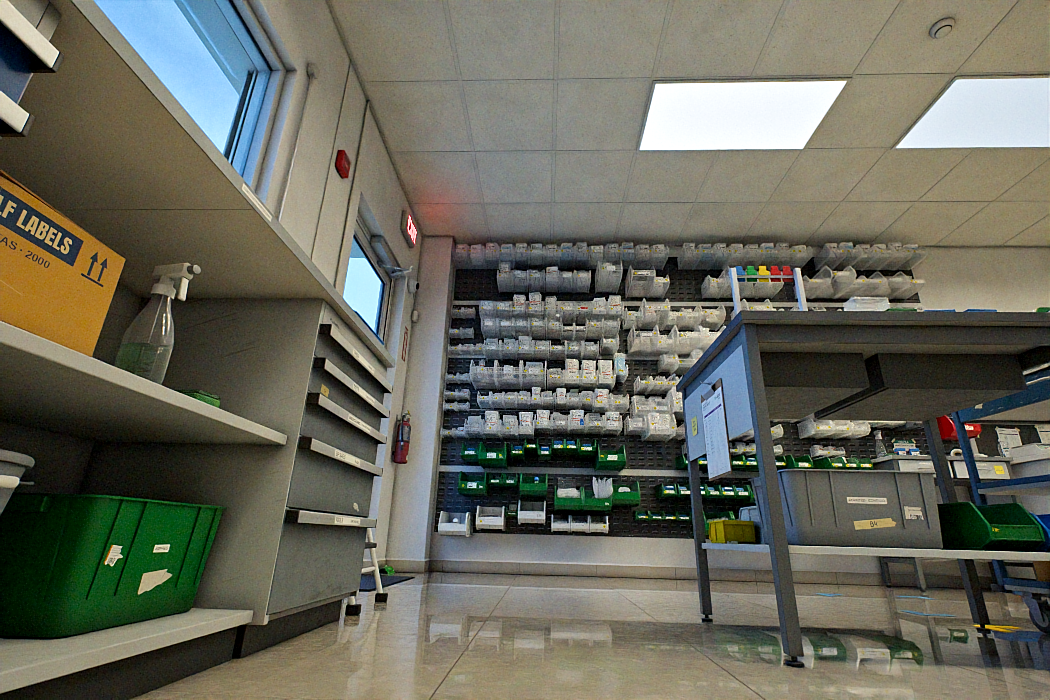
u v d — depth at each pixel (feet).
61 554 2.656
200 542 3.565
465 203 14.072
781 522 4.173
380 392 6.117
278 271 4.101
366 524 5.414
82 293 2.555
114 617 2.876
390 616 5.647
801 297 5.008
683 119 11.040
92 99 2.497
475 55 9.747
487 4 8.808
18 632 2.553
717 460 5.446
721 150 11.873
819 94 10.337
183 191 3.160
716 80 10.081
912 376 5.355
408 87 10.485
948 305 14.810
